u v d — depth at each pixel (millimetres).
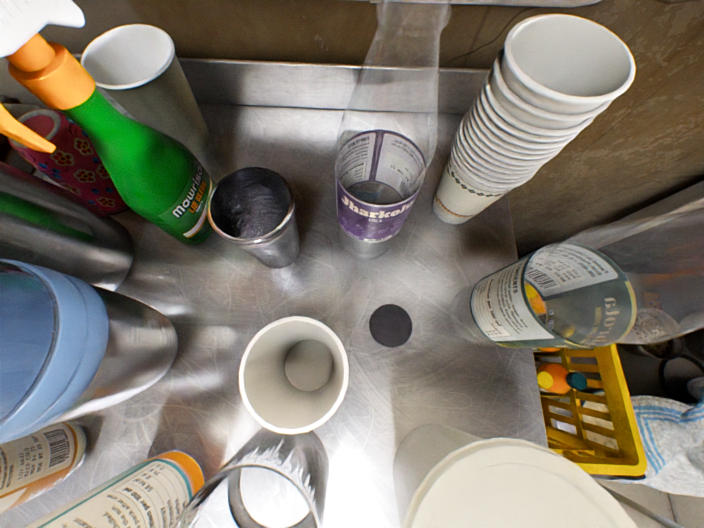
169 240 310
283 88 346
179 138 312
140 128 202
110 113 180
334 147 352
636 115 374
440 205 297
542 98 153
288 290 291
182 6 282
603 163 467
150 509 168
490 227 315
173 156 232
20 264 153
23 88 388
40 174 385
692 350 838
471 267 299
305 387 257
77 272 242
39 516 229
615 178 503
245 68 324
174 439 247
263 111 372
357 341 274
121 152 195
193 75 336
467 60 317
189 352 271
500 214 320
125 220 319
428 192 330
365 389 260
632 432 484
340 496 233
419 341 274
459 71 313
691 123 381
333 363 262
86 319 156
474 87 331
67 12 147
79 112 166
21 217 199
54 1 141
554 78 194
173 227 262
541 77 198
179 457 225
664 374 829
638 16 268
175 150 234
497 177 215
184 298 289
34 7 134
